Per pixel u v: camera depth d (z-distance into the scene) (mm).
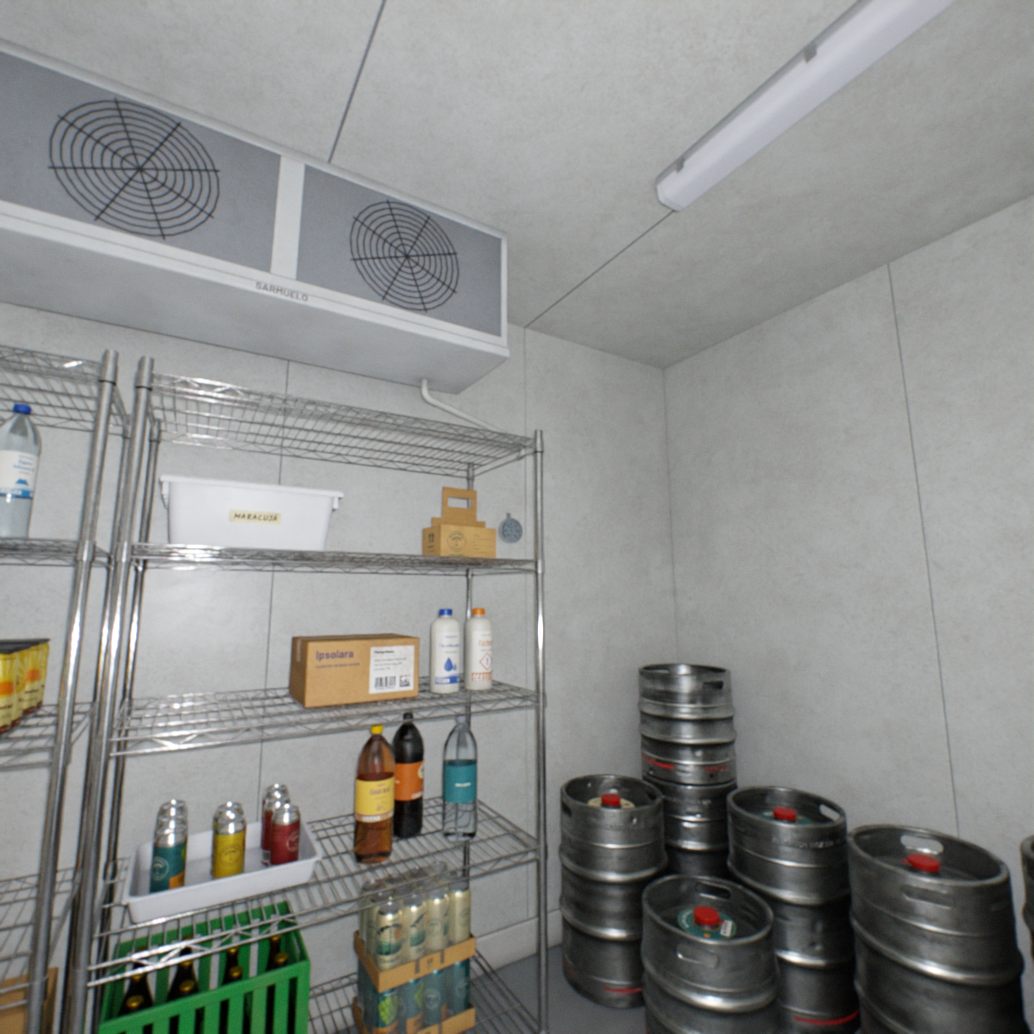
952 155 1406
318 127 1332
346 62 1167
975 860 1482
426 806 1830
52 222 1102
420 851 1797
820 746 1935
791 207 1608
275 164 1370
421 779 1540
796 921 1591
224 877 1166
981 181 1494
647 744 2115
